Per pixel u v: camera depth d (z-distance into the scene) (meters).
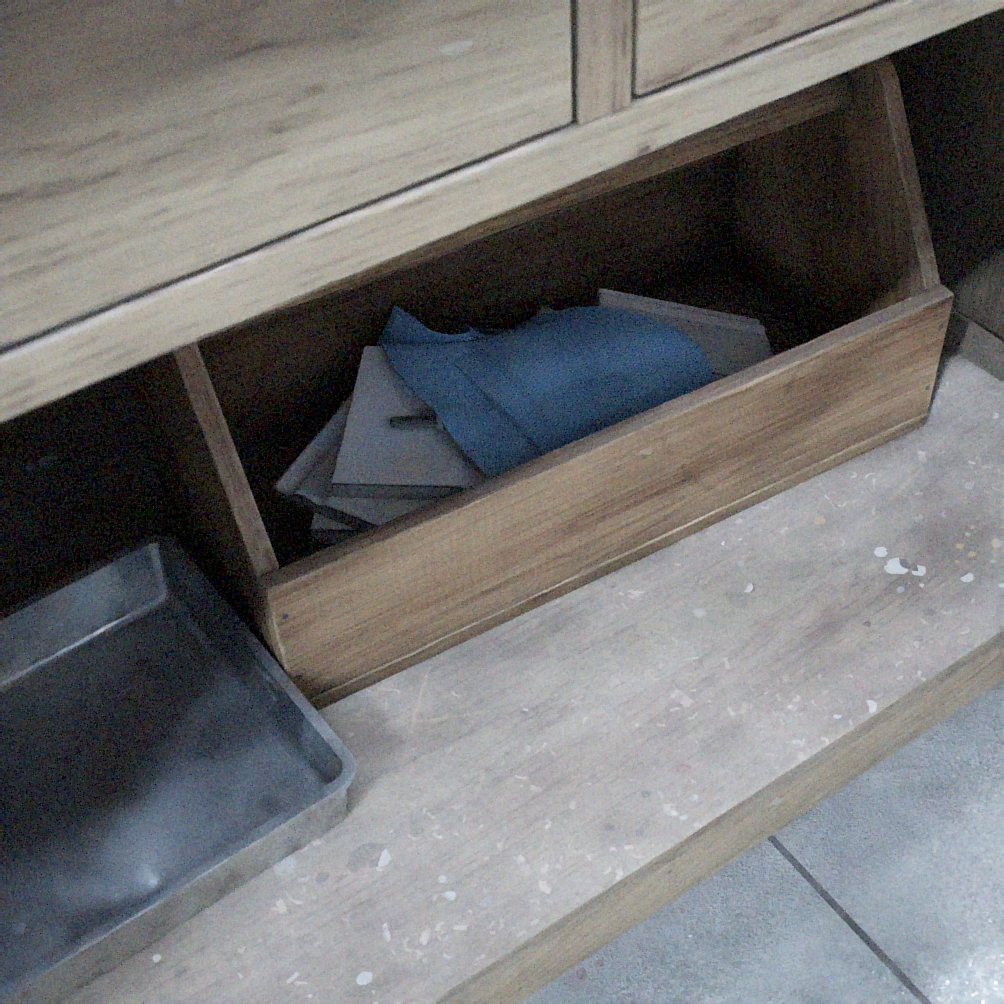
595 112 0.434
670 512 0.934
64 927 0.773
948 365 1.078
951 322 1.143
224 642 0.887
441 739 0.855
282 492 0.933
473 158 0.418
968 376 1.068
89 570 0.894
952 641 0.892
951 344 1.123
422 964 0.753
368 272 0.821
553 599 0.927
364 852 0.802
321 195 0.394
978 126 1.052
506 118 0.415
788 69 0.473
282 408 1.011
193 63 0.348
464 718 0.865
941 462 1.005
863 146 0.950
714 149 0.904
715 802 0.816
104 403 1.084
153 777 0.840
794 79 0.477
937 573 0.932
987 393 1.054
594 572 0.931
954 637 0.894
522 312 1.074
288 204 0.389
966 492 0.983
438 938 0.763
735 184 1.102
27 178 0.340
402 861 0.797
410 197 0.413
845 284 1.027
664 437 0.880
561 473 0.850
